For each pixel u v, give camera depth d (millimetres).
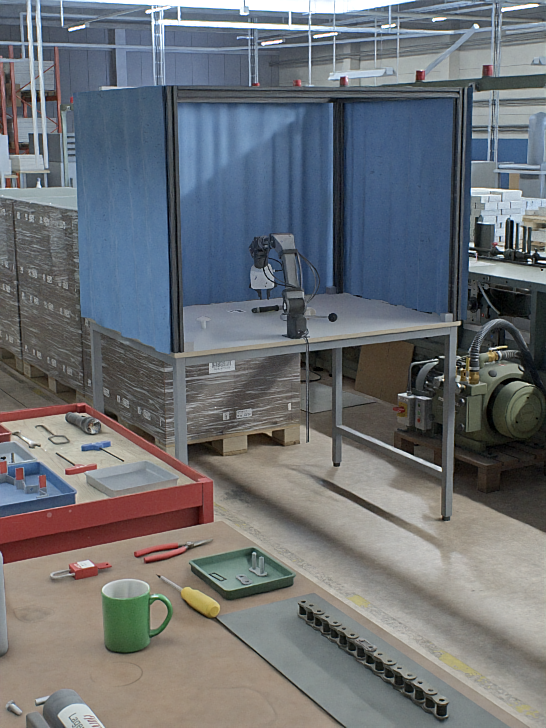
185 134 5001
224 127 5097
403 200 5002
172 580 2072
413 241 4958
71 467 2653
